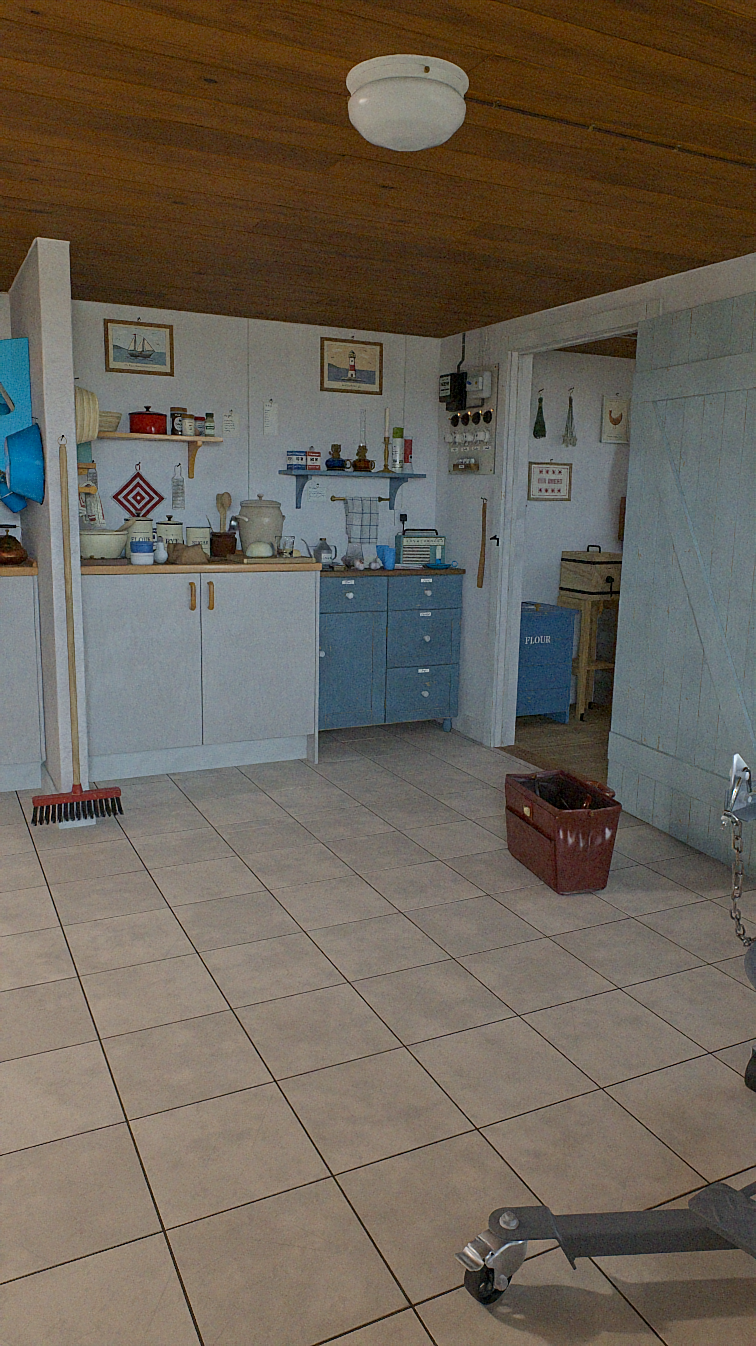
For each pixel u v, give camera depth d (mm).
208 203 2603
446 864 3104
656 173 2286
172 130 2079
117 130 2086
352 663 4483
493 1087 1937
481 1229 1561
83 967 2384
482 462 4457
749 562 2952
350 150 2178
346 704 4507
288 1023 2153
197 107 1952
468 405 4536
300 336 4450
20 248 3143
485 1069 1997
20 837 3254
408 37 1633
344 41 1653
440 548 4652
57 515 3171
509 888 2921
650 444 3353
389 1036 2111
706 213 2596
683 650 3265
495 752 4472
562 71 1752
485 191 2448
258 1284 1443
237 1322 1376
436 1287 1445
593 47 1653
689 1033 2148
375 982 2342
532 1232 1419
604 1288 1450
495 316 4152
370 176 2352
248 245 3045
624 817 3596
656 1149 1763
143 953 2462
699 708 3202
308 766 4177
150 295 3863
